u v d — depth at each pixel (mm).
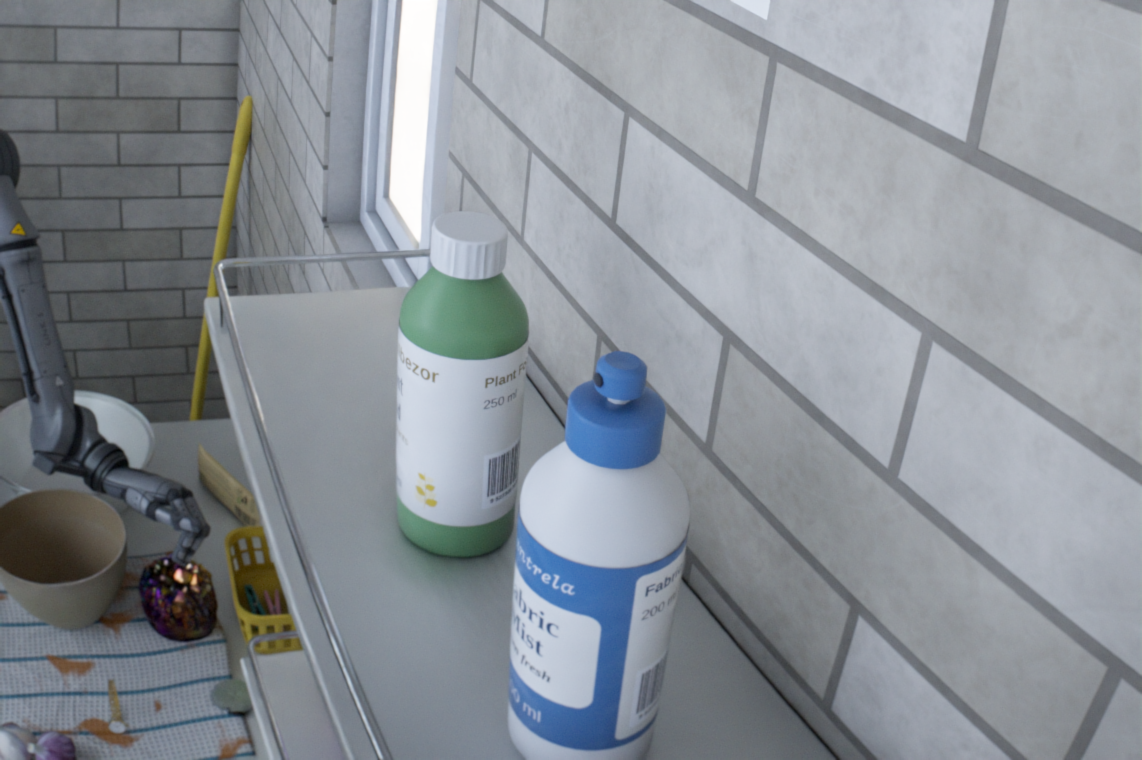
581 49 604
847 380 405
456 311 463
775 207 447
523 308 490
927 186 372
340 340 661
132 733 886
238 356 561
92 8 1697
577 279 607
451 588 464
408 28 1129
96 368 1823
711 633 466
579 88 606
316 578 409
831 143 418
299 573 447
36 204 1705
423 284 475
